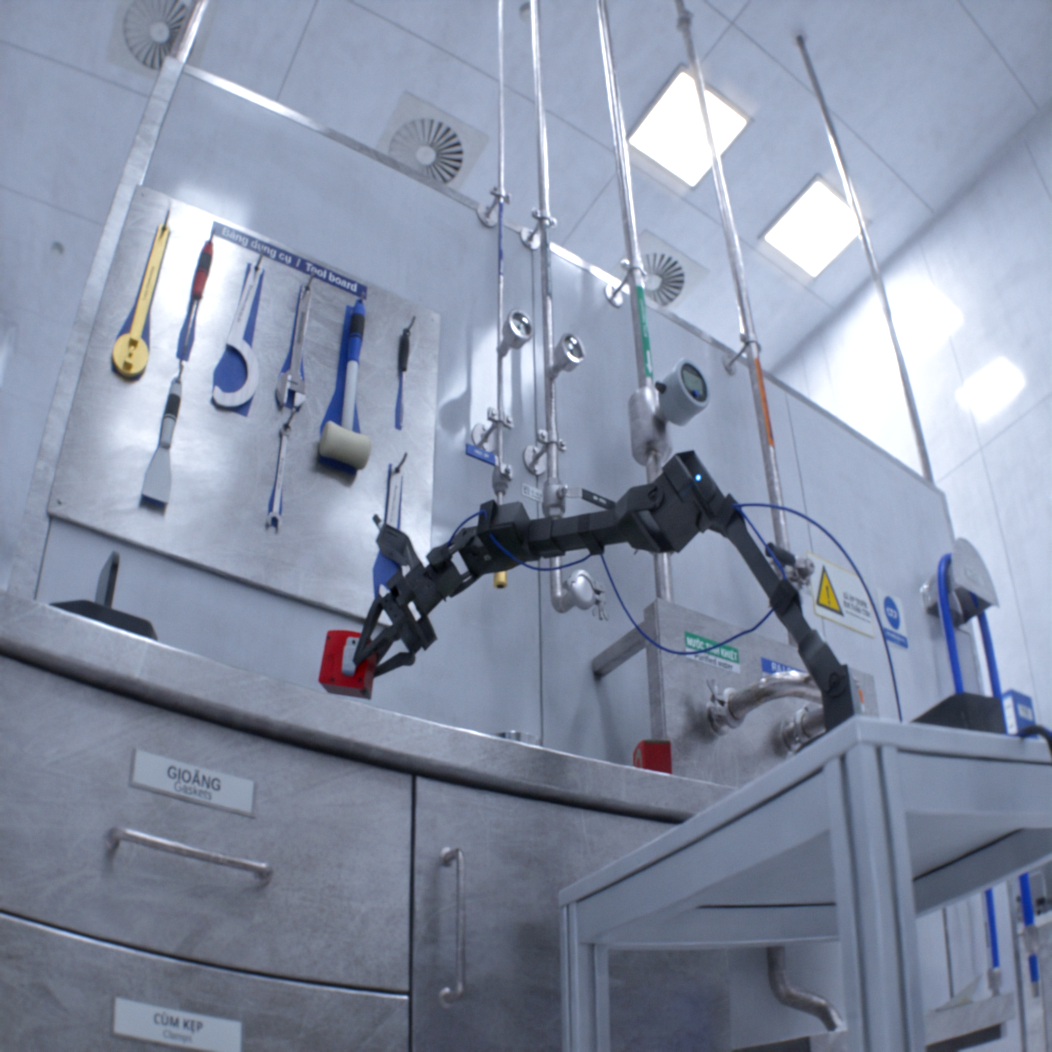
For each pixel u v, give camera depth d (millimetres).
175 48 1768
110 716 764
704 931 933
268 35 4322
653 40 4447
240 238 1632
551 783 995
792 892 932
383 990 828
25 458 7150
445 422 1782
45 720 723
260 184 1729
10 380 6322
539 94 2302
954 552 2648
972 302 4933
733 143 4960
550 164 5121
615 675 1795
